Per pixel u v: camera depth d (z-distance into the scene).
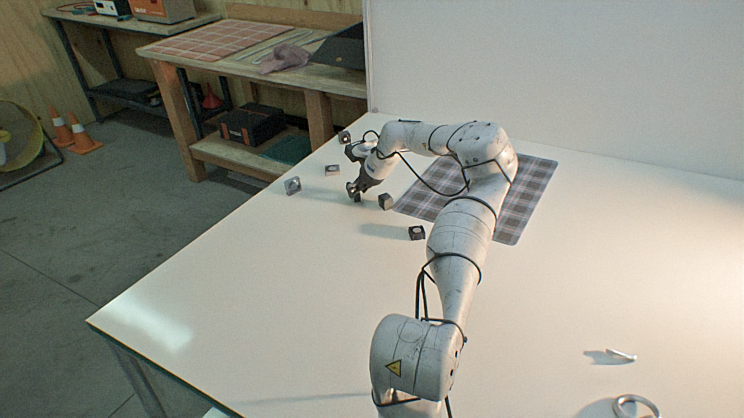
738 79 1.271
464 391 0.884
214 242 1.291
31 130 3.458
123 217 2.909
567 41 1.431
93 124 4.083
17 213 3.007
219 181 3.200
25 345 2.128
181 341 1.018
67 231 2.820
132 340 1.028
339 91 2.059
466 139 0.823
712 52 1.268
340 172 1.561
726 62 1.264
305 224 1.336
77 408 1.855
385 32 1.729
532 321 1.011
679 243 1.189
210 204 2.976
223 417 1.533
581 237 1.227
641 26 1.317
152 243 2.681
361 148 1.254
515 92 1.597
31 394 1.920
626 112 1.453
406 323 0.584
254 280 1.160
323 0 2.728
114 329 1.056
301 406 0.877
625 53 1.370
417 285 0.685
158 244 2.671
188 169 3.158
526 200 1.372
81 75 3.826
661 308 1.023
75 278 2.474
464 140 0.826
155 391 1.264
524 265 1.152
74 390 1.922
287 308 1.078
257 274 1.177
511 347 0.959
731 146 1.361
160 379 1.940
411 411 0.621
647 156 1.490
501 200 0.782
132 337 1.034
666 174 1.446
